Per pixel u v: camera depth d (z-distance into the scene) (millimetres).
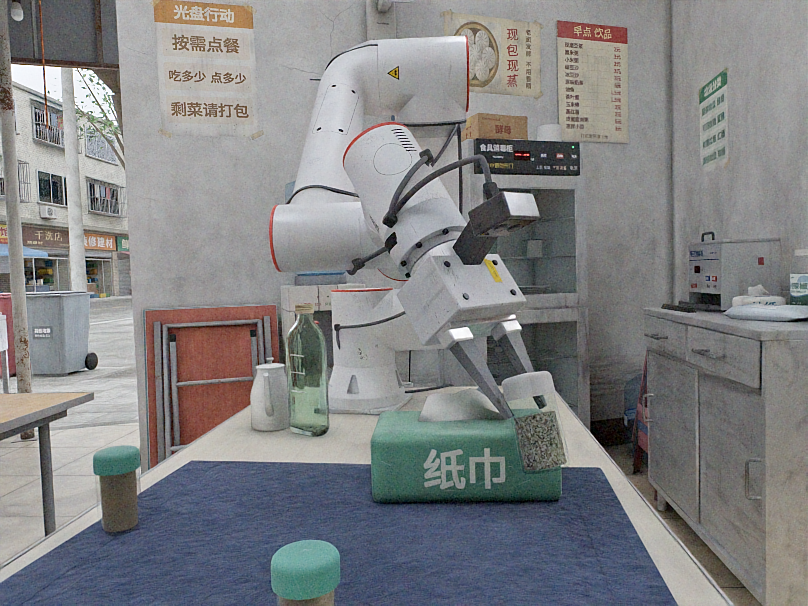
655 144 3235
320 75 2690
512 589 457
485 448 620
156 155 2502
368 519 595
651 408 2350
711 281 2101
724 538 1757
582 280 2567
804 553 1480
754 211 2385
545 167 2492
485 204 495
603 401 3200
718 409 1774
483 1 2909
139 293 2503
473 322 521
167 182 2519
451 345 503
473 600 443
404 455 624
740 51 2464
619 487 671
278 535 564
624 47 3144
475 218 504
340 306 1080
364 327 1070
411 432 631
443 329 508
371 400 1061
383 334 1073
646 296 3256
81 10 3856
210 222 2576
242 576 489
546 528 561
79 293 6404
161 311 2425
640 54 3185
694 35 2922
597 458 775
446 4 2854
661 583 458
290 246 670
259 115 2619
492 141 2418
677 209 3207
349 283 2613
